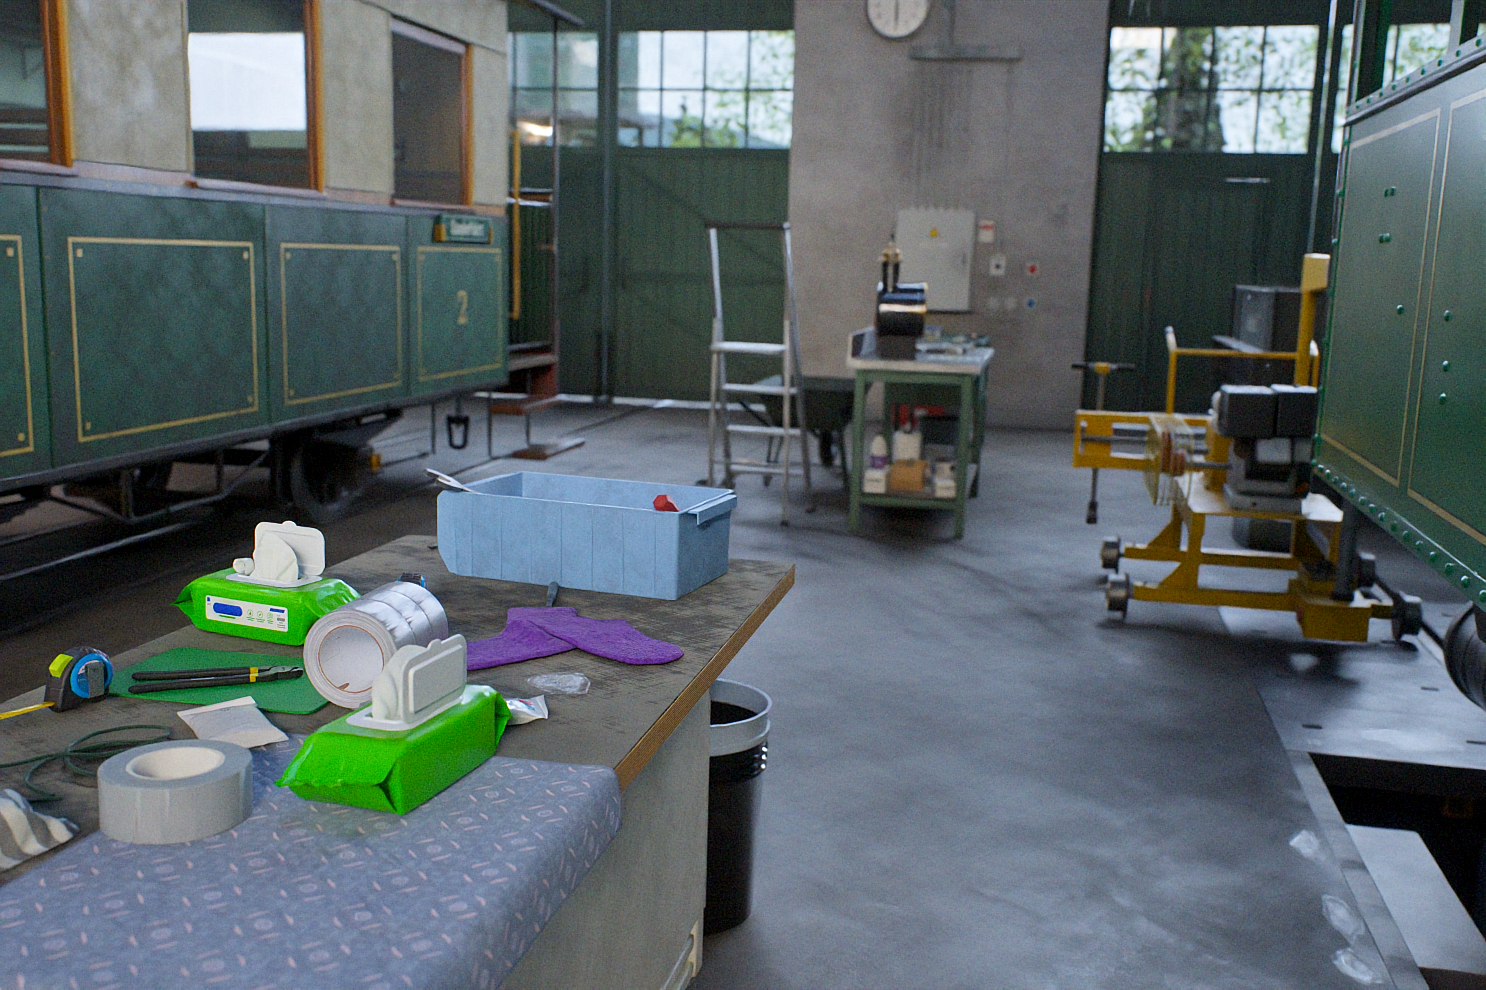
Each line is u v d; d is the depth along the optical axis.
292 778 1.298
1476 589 2.315
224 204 5.064
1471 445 2.408
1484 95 2.470
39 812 1.323
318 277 5.732
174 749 1.342
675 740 2.216
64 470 4.321
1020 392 11.809
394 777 1.305
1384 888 3.220
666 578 2.180
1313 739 4.155
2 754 1.468
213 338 5.047
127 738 1.523
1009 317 11.707
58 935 1.089
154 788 1.246
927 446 8.197
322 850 1.250
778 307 12.432
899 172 11.744
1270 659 4.991
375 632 1.611
